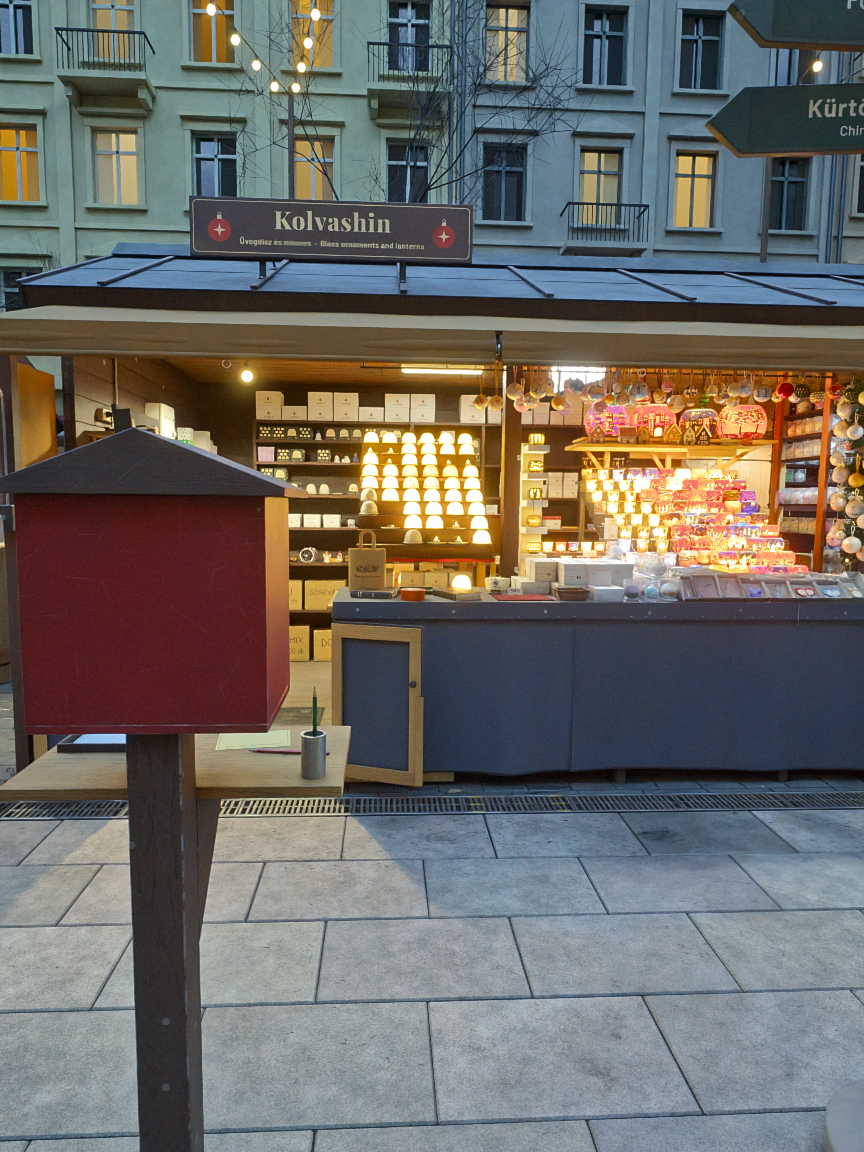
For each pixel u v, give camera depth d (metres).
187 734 1.067
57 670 0.990
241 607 0.995
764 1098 1.624
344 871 2.605
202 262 4.544
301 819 3.029
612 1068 1.706
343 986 1.985
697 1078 1.679
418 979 2.017
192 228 3.714
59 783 1.130
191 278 3.854
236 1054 1.736
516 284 4.068
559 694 3.376
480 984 1.999
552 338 2.887
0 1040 1.773
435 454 4.801
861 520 3.824
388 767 3.227
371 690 3.215
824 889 2.517
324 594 5.983
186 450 0.949
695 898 2.451
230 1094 1.619
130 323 2.793
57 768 1.193
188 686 1.003
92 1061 1.710
